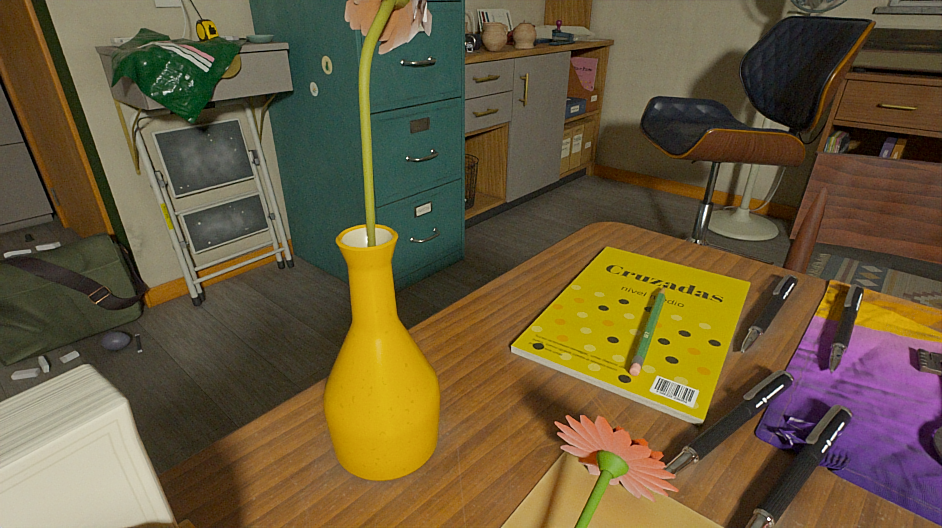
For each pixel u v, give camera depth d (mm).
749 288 461
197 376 1485
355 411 254
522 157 2477
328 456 293
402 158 1703
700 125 1769
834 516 259
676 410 317
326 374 1493
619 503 265
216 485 275
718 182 2691
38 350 1549
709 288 449
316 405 329
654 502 265
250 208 1901
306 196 1936
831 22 1581
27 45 1697
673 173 2835
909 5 2034
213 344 1623
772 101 1751
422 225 1884
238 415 1347
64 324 1579
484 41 2143
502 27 2116
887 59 1774
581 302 429
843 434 306
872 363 365
